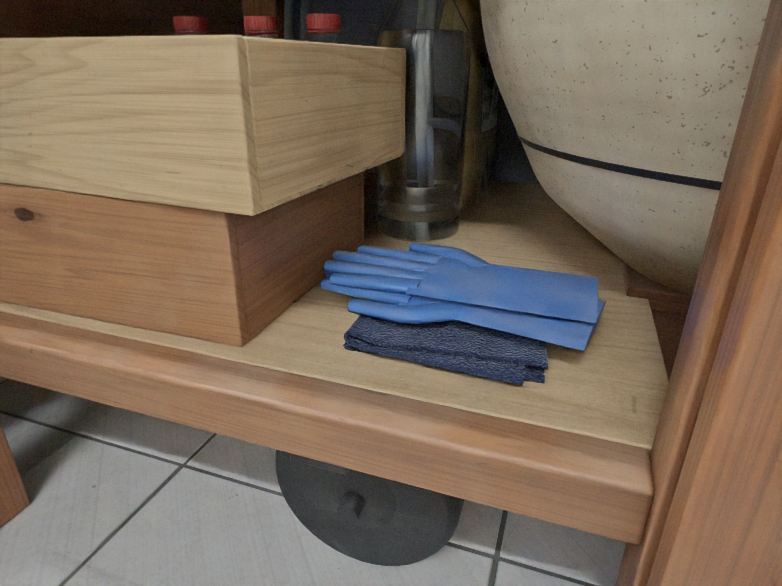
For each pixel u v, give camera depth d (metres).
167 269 0.389
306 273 0.483
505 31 0.417
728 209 0.217
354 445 0.324
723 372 0.196
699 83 0.289
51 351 0.394
